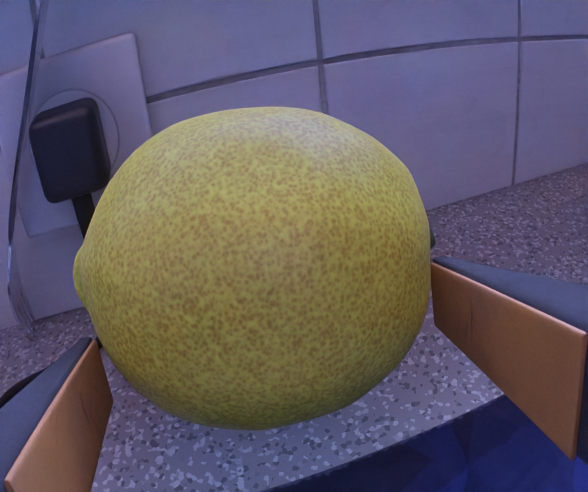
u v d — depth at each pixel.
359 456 0.183
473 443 0.178
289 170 0.099
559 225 0.296
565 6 0.298
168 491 0.176
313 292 0.094
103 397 0.113
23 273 0.262
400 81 0.287
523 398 0.089
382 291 0.101
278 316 0.094
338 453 0.185
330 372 0.099
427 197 0.329
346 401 0.110
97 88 0.225
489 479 0.162
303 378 0.098
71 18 0.215
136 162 0.108
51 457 0.073
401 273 0.104
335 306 0.096
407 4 0.267
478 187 0.340
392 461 0.177
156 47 0.237
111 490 0.176
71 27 0.217
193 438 0.198
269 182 0.098
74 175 0.215
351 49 0.269
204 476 0.181
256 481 0.178
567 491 0.149
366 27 0.266
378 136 0.298
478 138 0.322
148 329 0.096
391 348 0.106
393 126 0.298
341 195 0.099
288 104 0.272
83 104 0.209
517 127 0.331
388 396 0.206
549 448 0.167
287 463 0.184
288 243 0.093
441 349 0.224
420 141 0.309
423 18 0.273
